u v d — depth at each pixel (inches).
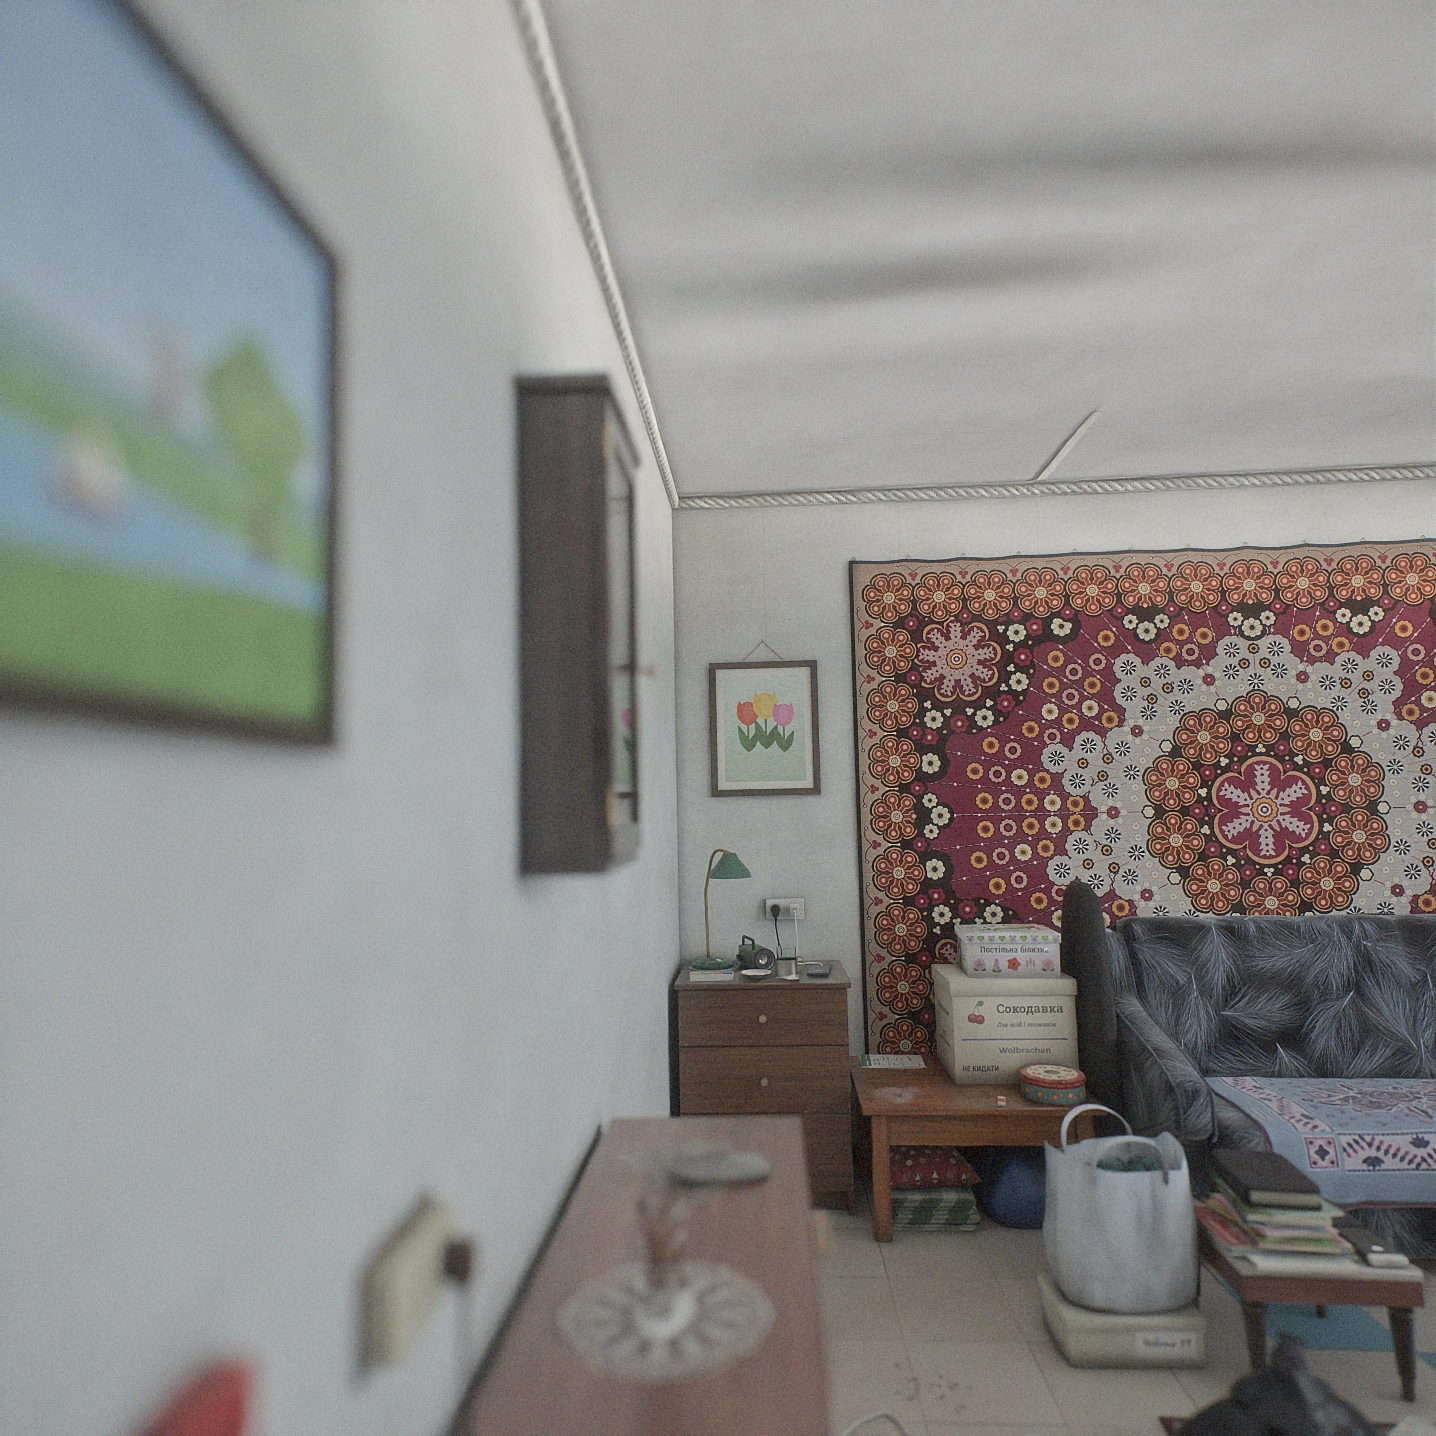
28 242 17.03
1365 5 57.71
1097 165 70.87
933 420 116.96
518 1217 48.44
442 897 38.15
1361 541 137.74
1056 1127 111.28
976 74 61.76
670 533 140.40
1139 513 140.13
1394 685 136.06
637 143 67.24
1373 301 91.84
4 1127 16.42
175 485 20.93
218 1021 22.63
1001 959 121.58
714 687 140.48
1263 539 138.94
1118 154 69.76
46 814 17.45
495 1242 44.42
